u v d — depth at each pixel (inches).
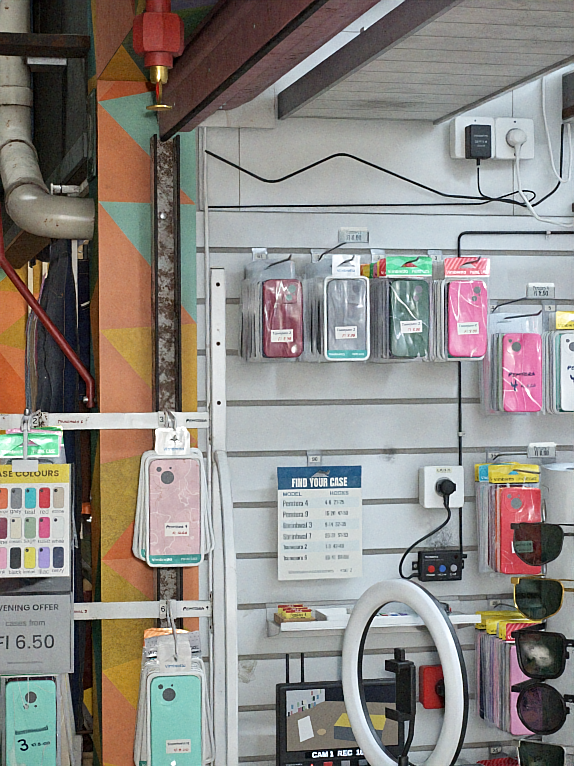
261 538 129.12
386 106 124.83
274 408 129.29
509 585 133.79
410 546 129.88
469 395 132.92
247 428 128.81
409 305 123.18
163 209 127.06
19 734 104.97
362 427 130.92
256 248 129.13
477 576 133.16
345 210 131.07
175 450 106.35
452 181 133.07
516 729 125.69
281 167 129.87
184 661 106.77
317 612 128.15
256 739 129.12
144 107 126.79
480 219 133.04
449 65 108.18
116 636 126.54
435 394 132.27
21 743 105.00
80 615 121.33
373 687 127.07
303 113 127.95
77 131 140.09
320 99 121.40
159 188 126.98
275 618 127.72
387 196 131.84
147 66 85.90
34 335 173.24
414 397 131.87
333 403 130.86
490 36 98.85
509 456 133.72
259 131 129.45
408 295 123.17
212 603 122.21
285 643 129.60
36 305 127.14
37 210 127.28
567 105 134.16
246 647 128.90
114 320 126.37
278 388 129.35
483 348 124.71
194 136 127.68
